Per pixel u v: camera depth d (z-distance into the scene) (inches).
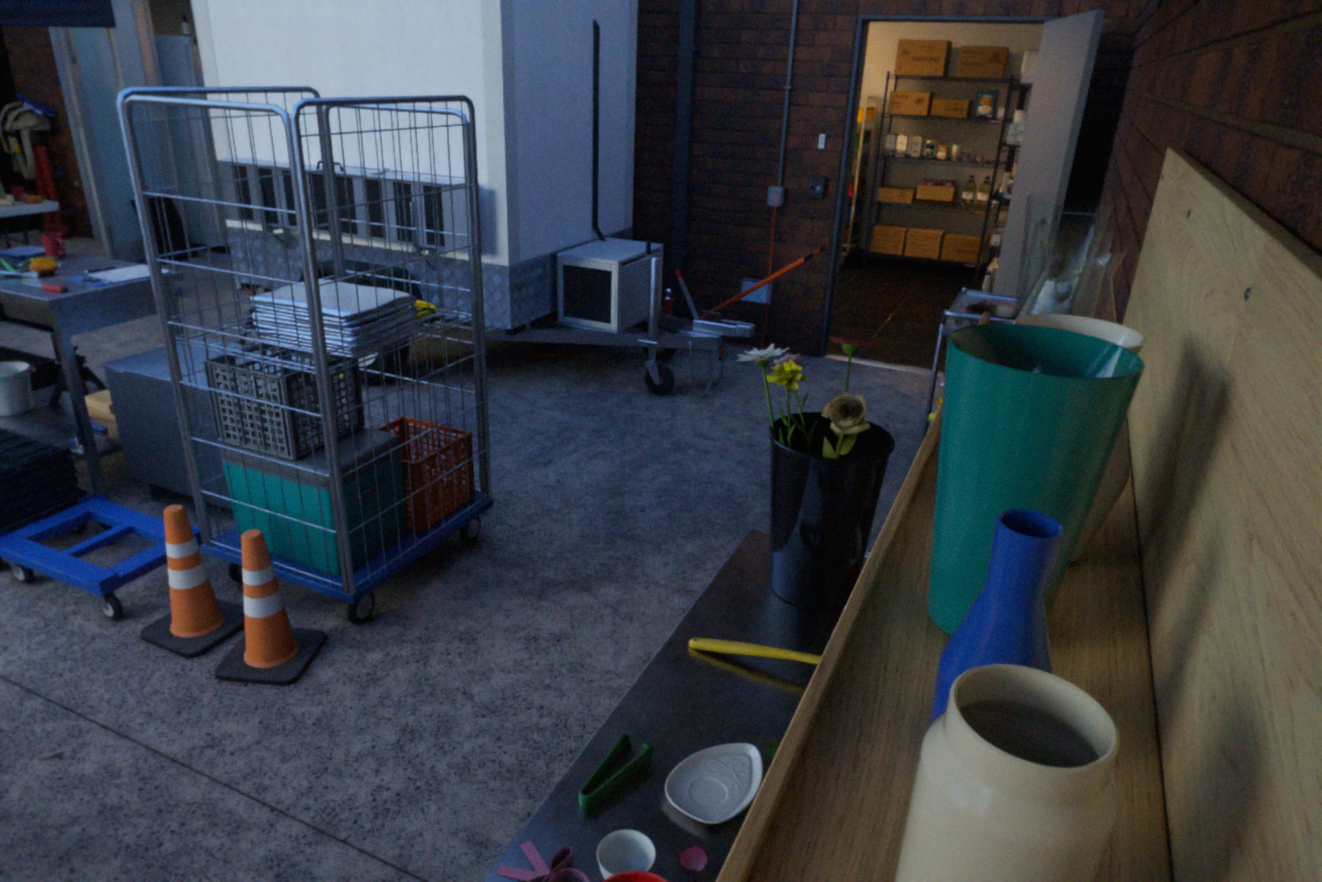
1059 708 15.21
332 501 107.24
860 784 20.36
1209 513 22.11
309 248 94.45
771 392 208.86
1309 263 18.86
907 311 284.51
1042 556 18.64
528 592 126.91
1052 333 25.13
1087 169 193.86
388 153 187.95
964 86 325.28
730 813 45.21
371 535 118.84
